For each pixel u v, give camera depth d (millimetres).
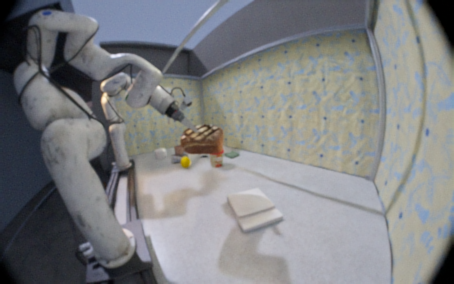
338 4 513
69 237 538
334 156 591
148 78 287
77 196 112
